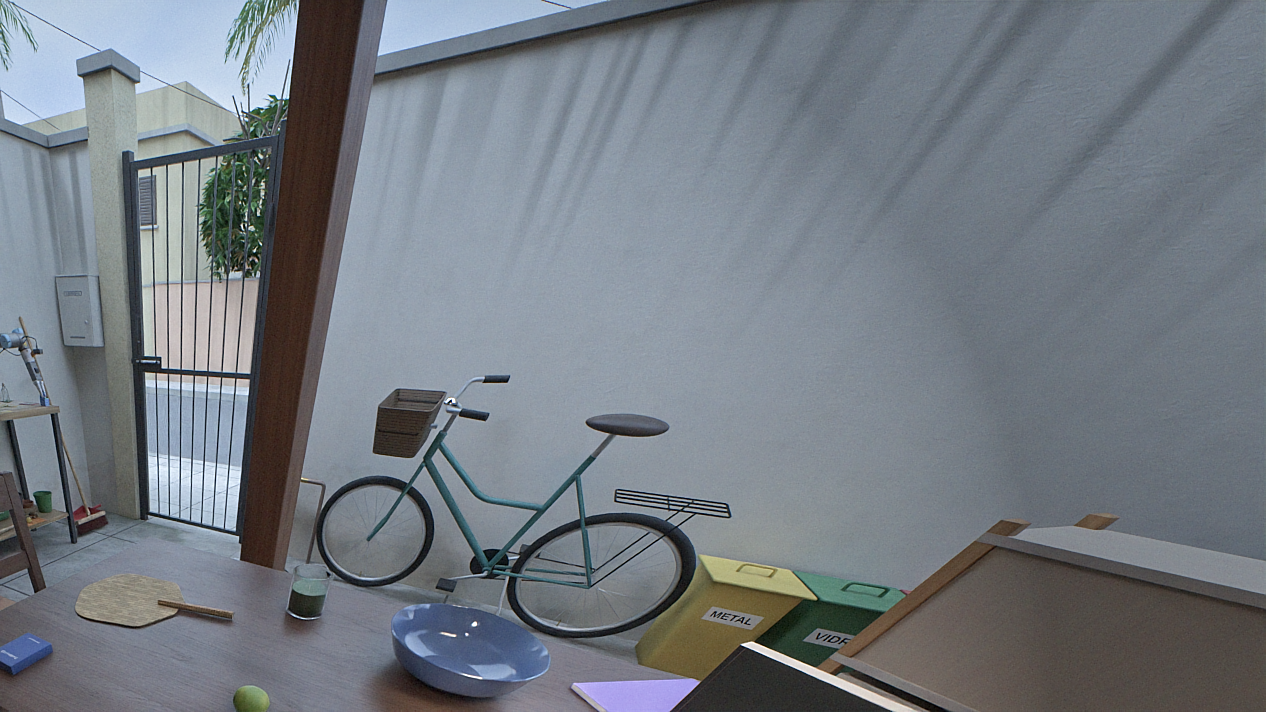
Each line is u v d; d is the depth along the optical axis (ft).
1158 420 4.295
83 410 10.982
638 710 2.239
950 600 4.137
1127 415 4.360
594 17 4.693
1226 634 3.126
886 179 4.369
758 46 4.354
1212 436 4.204
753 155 4.664
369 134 6.021
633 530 6.747
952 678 4.171
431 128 5.710
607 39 4.751
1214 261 3.823
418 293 6.609
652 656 6.652
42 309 9.272
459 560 8.262
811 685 1.377
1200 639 3.203
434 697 2.348
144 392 9.889
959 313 4.532
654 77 4.725
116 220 8.218
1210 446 4.232
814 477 5.574
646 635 7.064
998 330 4.473
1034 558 3.743
